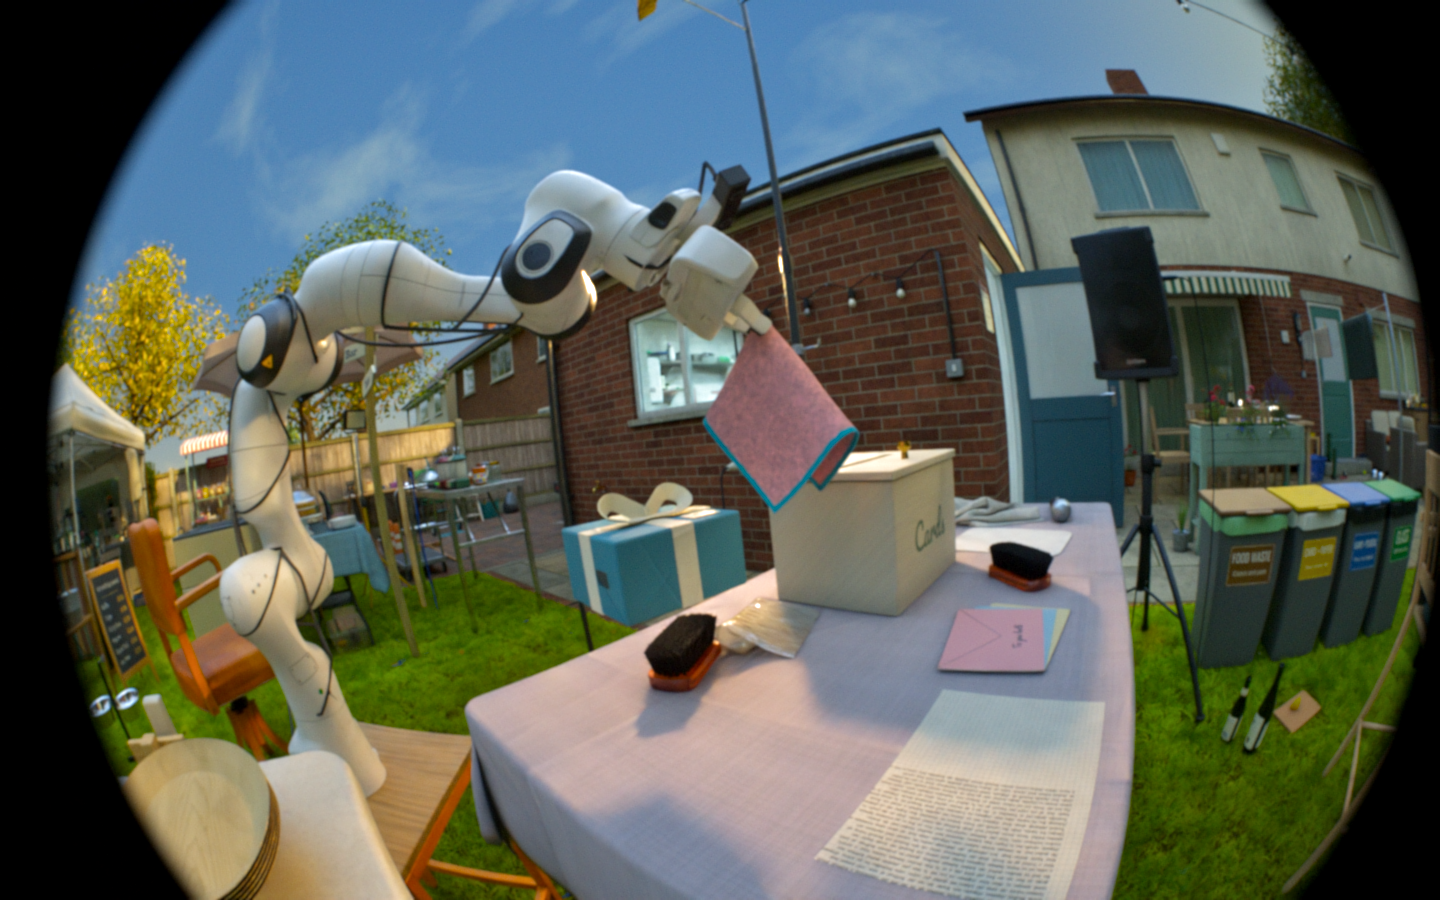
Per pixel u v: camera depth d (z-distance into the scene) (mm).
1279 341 2865
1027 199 4952
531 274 446
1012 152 4879
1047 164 4618
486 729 405
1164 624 1510
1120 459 2944
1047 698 357
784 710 435
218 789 100
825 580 685
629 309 3909
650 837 270
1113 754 248
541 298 463
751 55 1373
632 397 4017
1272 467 3224
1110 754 250
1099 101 3526
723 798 313
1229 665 988
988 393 2313
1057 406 3216
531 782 336
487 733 400
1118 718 287
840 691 456
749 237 3077
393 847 351
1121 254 1040
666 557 399
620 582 371
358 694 1628
